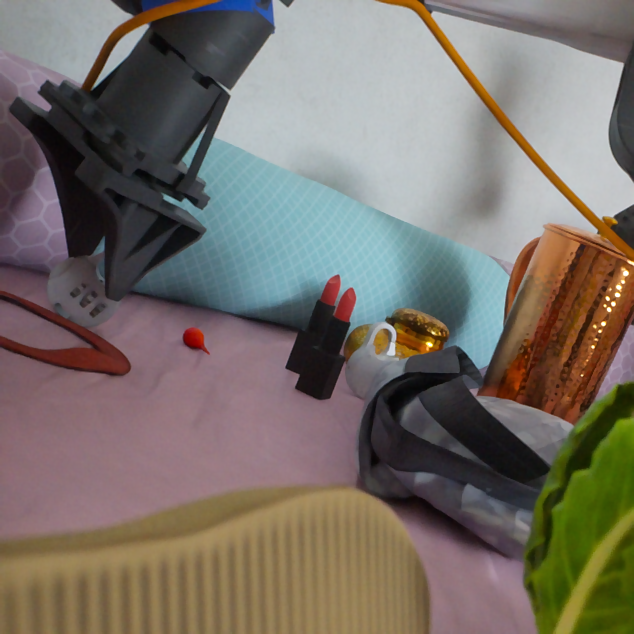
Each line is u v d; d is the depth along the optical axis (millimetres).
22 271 799
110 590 221
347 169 1195
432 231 1343
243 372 794
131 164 606
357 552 313
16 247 767
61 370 605
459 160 1320
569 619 372
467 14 625
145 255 696
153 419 590
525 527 585
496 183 1391
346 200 1041
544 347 1015
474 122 1309
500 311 1216
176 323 858
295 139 1125
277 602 275
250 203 905
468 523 594
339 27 1101
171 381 676
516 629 517
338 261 1000
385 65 1167
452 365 701
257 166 934
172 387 662
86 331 701
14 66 739
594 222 658
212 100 640
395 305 1082
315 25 1078
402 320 941
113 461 506
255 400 722
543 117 1399
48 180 746
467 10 621
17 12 866
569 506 382
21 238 761
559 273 1003
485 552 603
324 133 1149
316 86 1113
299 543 285
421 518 627
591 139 1495
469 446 629
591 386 1043
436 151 1284
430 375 781
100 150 608
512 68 1314
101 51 639
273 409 717
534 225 1490
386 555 331
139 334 764
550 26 614
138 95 621
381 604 327
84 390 588
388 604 332
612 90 1479
